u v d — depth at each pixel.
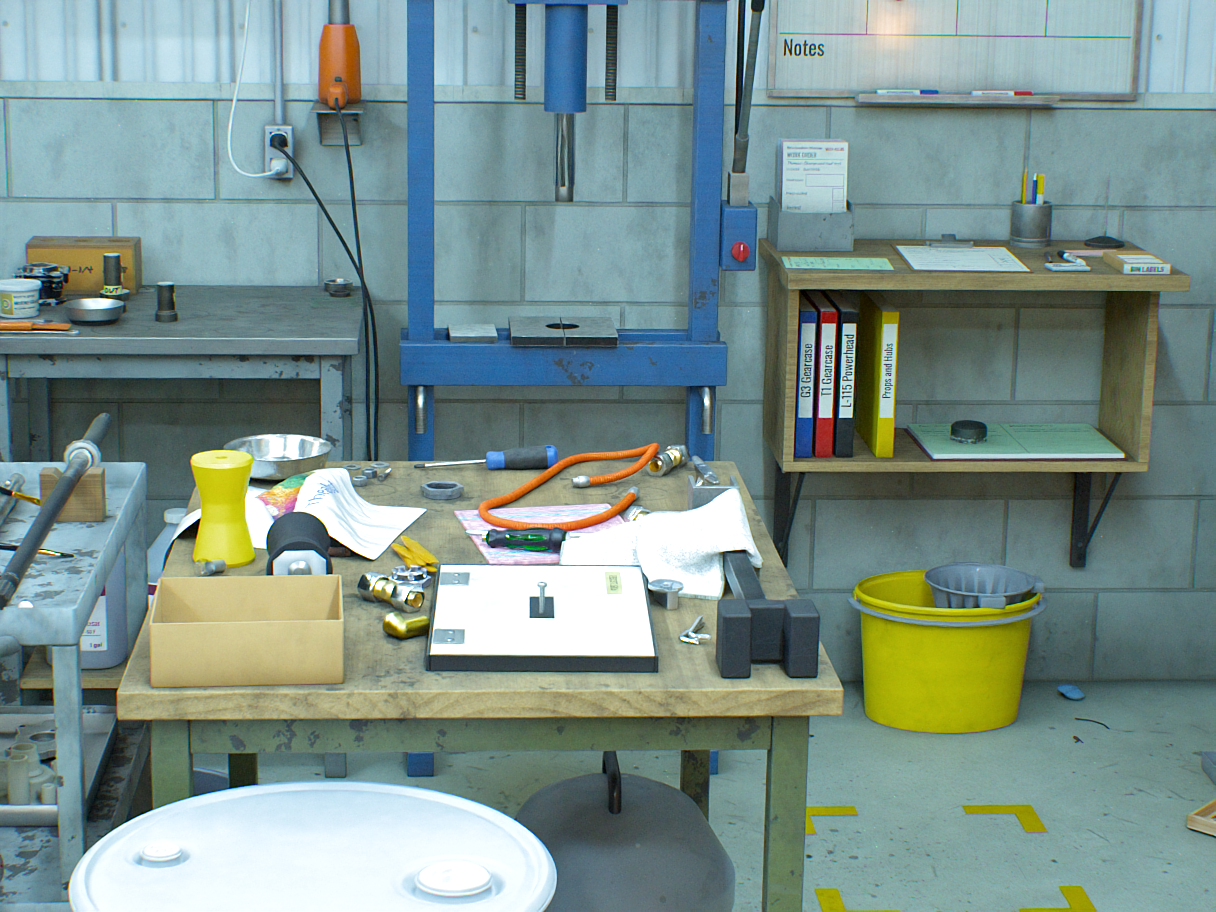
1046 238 4.938
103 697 5.076
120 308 4.516
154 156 4.888
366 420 5.042
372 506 3.284
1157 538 5.207
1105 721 5.032
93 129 4.868
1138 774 4.742
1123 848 4.386
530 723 2.630
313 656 2.582
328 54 4.772
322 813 2.558
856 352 4.784
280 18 4.819
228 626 2.564
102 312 4.485
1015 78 4.943
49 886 2.930
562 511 3.271
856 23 4.897
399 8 4.855
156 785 2.617
